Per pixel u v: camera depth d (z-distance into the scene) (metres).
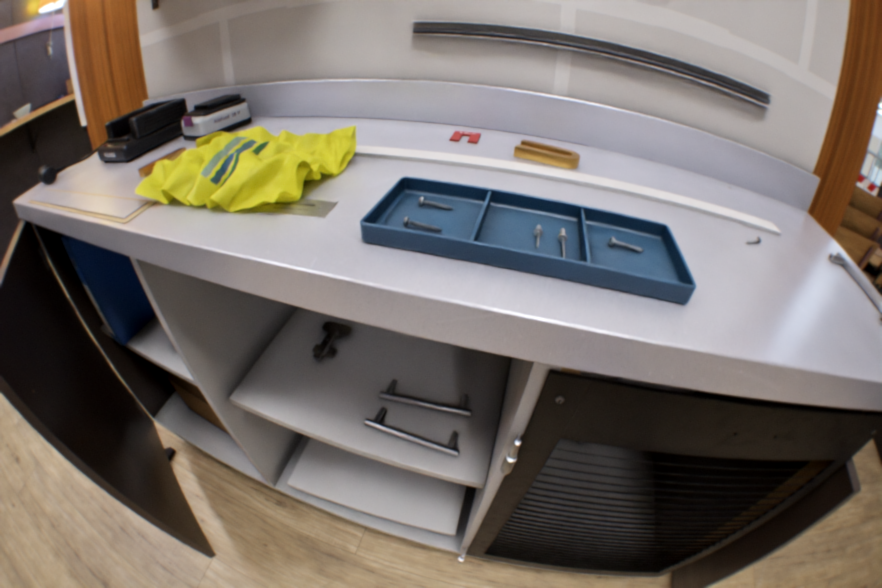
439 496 0.791
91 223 0.335
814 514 0.274
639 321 0.226
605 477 0.845
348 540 0.828
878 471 0.672
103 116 0.945
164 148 0.548
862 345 0.191
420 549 0.820
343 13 0.527
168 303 0.453
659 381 0.228
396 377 0.668
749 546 0.411
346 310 0.273
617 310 0.234
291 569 0.742
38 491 0.677
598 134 0.526
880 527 0.475
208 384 0.558
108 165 0.509
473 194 0.344
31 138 1.497
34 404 0.280
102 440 0.457
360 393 0.636
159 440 0.854
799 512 0.312
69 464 0.809
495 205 0.342
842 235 0.709
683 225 0.343
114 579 0.571
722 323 0.223
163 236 0.299
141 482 0.525
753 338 0.209
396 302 0.253
